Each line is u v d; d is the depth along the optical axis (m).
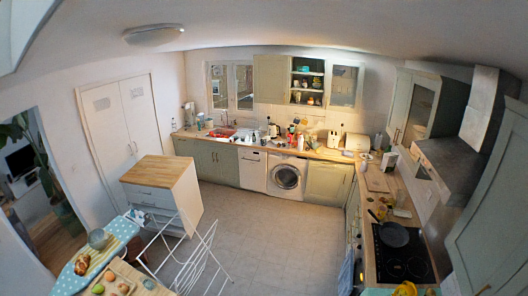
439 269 0.947
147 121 2.733
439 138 0.967
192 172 2.494
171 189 1.956
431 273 0.965
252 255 2.241
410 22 0.428
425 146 1.008
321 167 2.726
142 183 1.953
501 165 0.421
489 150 0.621
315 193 2.950
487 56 0.409
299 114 3.084
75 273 0.871
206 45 2.350
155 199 2.057
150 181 1.992
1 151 1.984
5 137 1.084
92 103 1.779
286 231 2.594
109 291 0.858
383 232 1.396
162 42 0.715
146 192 2.025
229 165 3.214
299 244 2.389
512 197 0.333
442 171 0.766
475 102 0.687
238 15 0.642
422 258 1.102
